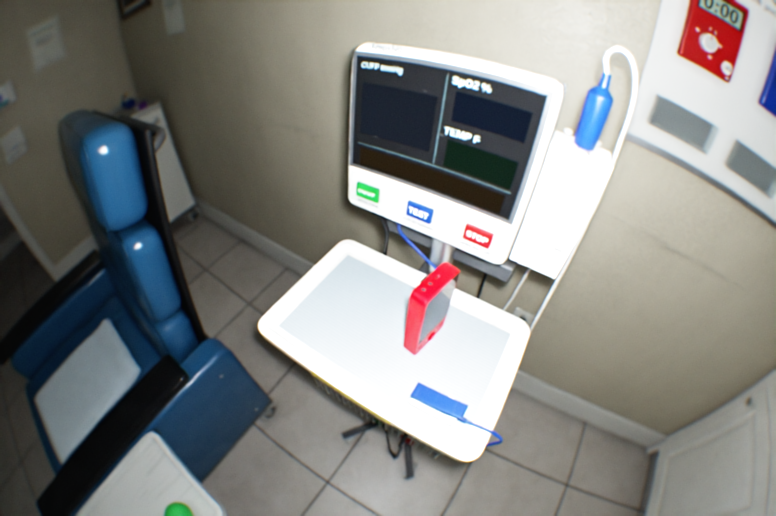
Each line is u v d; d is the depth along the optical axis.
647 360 0.772
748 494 0.300
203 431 0.735
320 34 0.732
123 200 0.460
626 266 0.665
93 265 0.836
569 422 1.122
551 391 1.121
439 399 0.333
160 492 0.443
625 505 0.814
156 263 0.556
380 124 0.333
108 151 0.397
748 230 0.399
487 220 0.330
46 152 1.182
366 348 0.407
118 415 0.511
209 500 0.448
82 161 0.376
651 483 0.850
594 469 0.957
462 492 0.956
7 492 0.495
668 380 0.753
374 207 0.407
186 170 1.809
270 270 1.705
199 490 0.458
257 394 0.930
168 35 1.055
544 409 1.175
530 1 0.444
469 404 0.353
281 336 0.413
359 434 1.121
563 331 0.920
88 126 0.399
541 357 1.054
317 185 1.154
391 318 0.441
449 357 0.399
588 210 0.261
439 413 0.326
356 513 0.902
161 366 0.619
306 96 0.906
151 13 1.011
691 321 0.608
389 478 1.001
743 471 0.371
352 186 0.408
